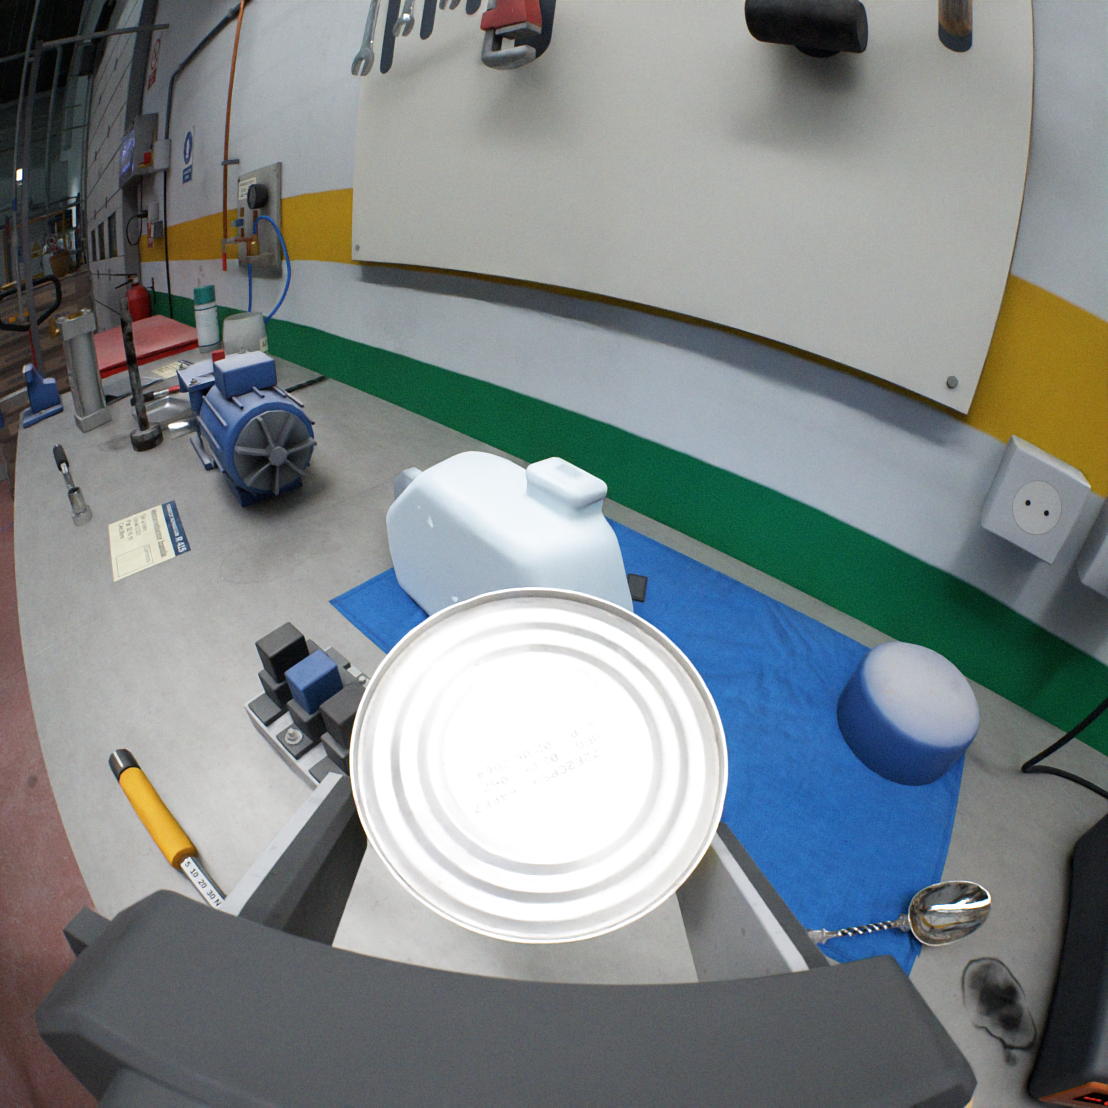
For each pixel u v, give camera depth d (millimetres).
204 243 1288
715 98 389
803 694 456
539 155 532
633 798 99
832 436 499
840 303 420
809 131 356
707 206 453
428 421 878
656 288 530
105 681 363
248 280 1155
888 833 335
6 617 1380
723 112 393
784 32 279
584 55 433
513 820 95
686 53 376
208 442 560
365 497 661
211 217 1197
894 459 465
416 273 768
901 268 369
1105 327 272
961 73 237
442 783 97
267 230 983
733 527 618
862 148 336
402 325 838
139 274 1991
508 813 95
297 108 777
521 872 88
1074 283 278
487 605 123
